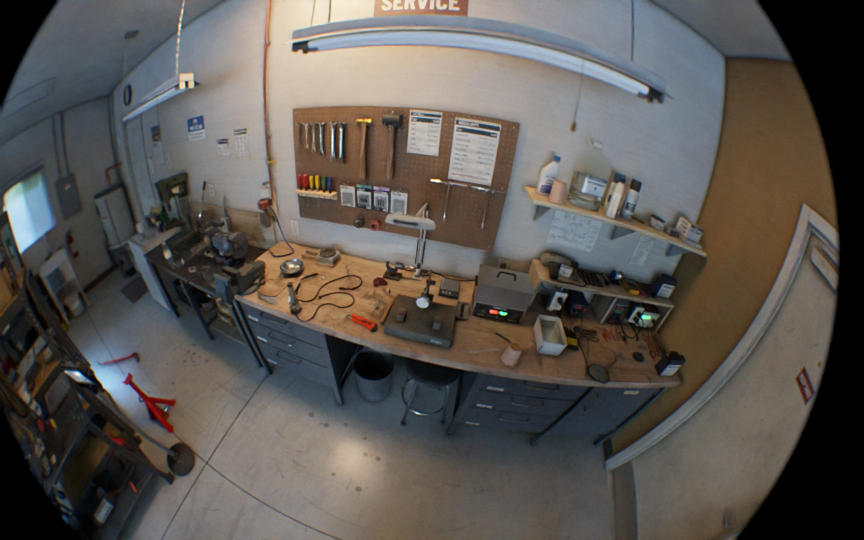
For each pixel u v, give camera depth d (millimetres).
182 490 746
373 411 1608
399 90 1092
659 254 1083
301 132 1292
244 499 884
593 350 1048
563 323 1222
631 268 1188
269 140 1386
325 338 1217
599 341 1097
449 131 1120
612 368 938
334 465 1233
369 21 552
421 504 1060
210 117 1387
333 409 1583
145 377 1330
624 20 575
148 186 2078
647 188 955
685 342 856
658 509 445
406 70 1033
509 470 1230
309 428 1427
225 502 817
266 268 1458
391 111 1134
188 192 1823
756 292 387
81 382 399
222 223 1738
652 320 1104
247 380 1645
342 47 666
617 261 1200
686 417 642
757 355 307
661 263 1101
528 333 1161
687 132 712
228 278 1081
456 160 1180
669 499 423
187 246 1750
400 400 1703
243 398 1506
